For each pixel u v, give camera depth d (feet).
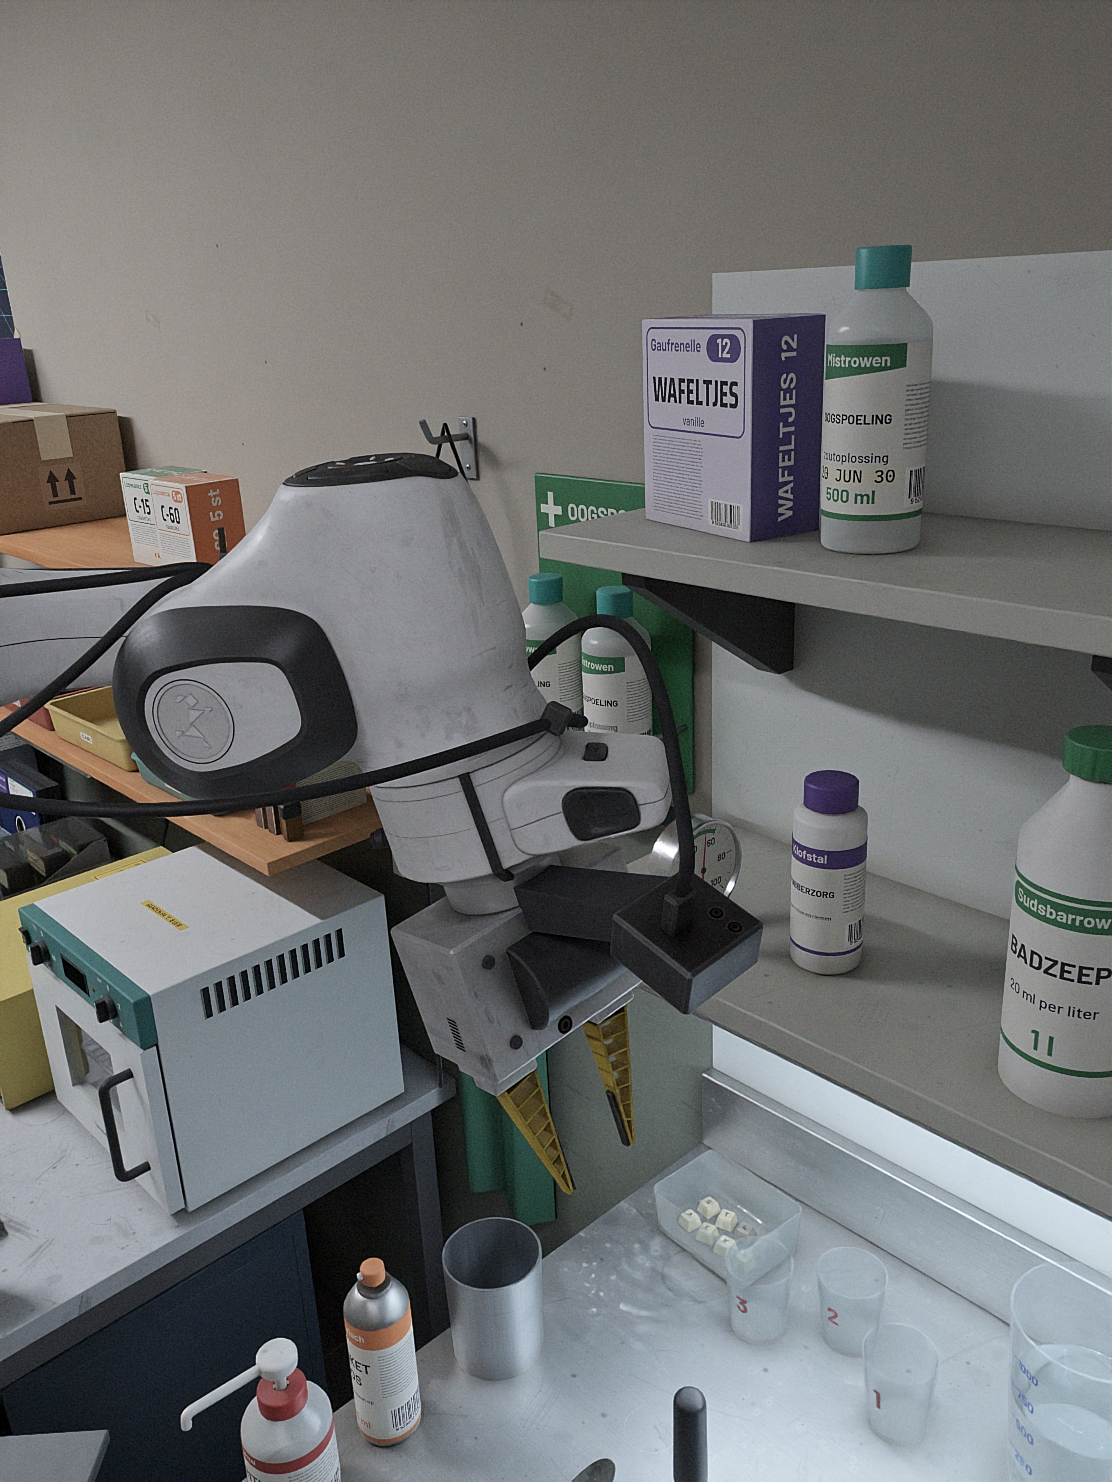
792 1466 3.204
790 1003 2.953
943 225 2.917
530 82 3.723
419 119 4.118
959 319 2.940
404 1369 3.251
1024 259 2.793
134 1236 4.797
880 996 2.965
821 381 2.851
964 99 2.805
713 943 1.507
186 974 4.633
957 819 3.319
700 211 3.402
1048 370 2.820
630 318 3.686
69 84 5.765
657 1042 4.529
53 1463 3.357
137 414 6.186
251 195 4.945
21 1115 5.549
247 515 5.665
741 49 3.179
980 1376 3.435
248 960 4.773
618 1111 2.035
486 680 1.666
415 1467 3.250
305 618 1.628
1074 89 2.635
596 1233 4.004
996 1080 2.642
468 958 1.737
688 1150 4.569
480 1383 3.484
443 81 3.989
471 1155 5.428
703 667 3.853
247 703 1.641
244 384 5.374
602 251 3.696
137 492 5.012
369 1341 3.178
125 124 5.500
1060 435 2.840
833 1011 2.913
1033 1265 3.470
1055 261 2.746
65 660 2.104
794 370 2.803
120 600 2.072
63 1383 4.853
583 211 3.708
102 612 2.077
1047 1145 2.443
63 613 2.076
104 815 1.454
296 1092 5.087
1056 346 2.793
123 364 6.147
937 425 3.053
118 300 6.001
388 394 4.647
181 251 5.451
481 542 1.659
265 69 4.654
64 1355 4.826
